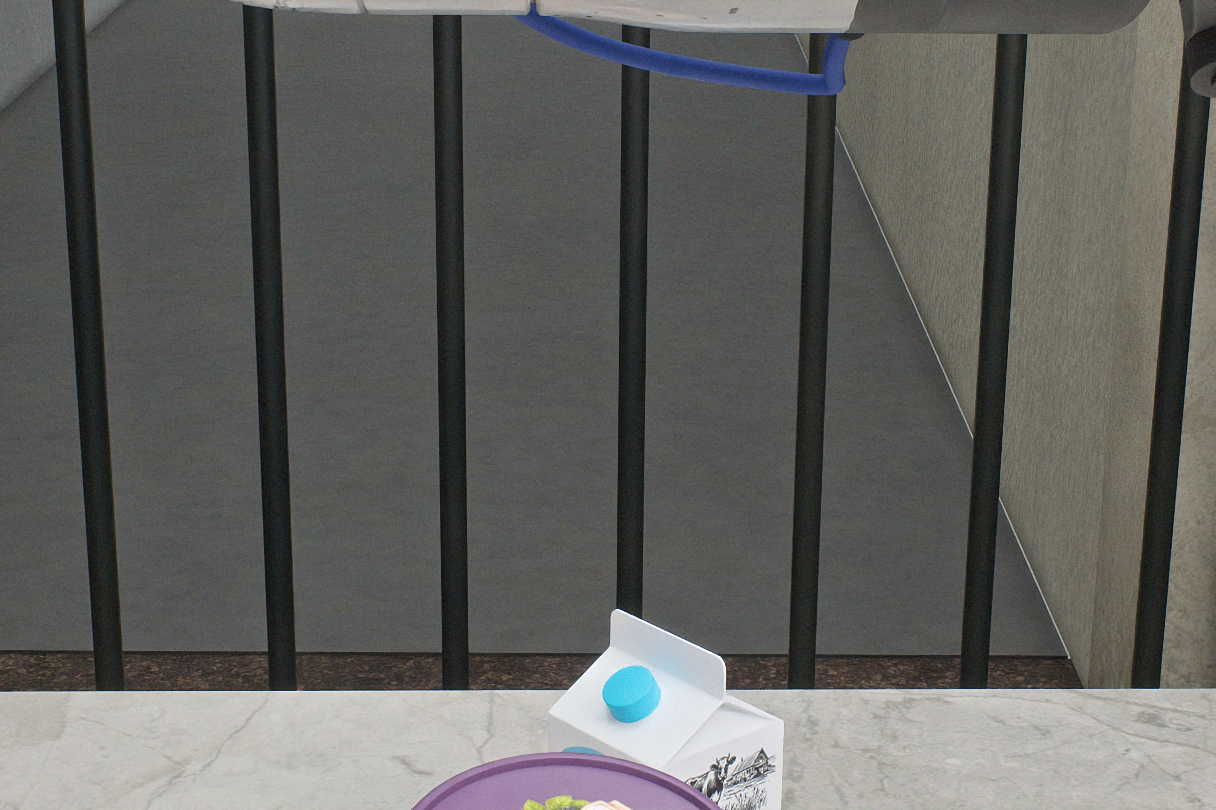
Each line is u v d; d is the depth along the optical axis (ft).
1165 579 4.850
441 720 3.483
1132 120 8.620
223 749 3.391
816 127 4.554
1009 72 4.520
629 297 4.653
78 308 4.655
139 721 3.472
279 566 4.821
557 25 1.440
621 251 4.634
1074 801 3.268
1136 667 4.914
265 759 3.364
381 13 1.267
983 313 4.679
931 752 3.401
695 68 1.476
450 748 3.400
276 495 4.774
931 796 3.278
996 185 4.594
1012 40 4.501
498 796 2.373
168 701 3.535
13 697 3.543
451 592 4.841
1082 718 3.507
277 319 4.669
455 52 4.508
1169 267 4.652
